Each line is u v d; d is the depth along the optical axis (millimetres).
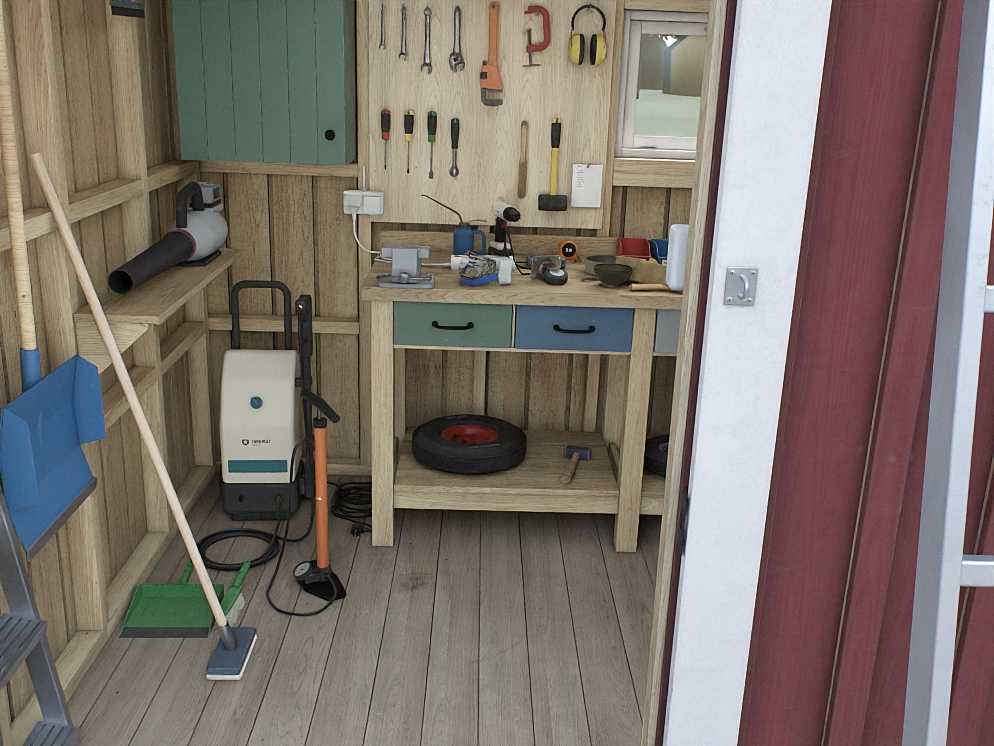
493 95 3446
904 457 1241
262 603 2968
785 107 1087
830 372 1229
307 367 3393
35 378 2167
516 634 2857
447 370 3834
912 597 1327
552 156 3469
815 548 1302
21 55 2266
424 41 3389
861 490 1277
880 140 1144
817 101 1085
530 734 2438
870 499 1258
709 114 1135
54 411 2286
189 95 3194
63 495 2295
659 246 3594
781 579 1316
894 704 1378
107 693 2533
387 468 3252
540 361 3829
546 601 3036
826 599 1326
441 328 3057
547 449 3625
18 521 2093
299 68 3174
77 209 2469
